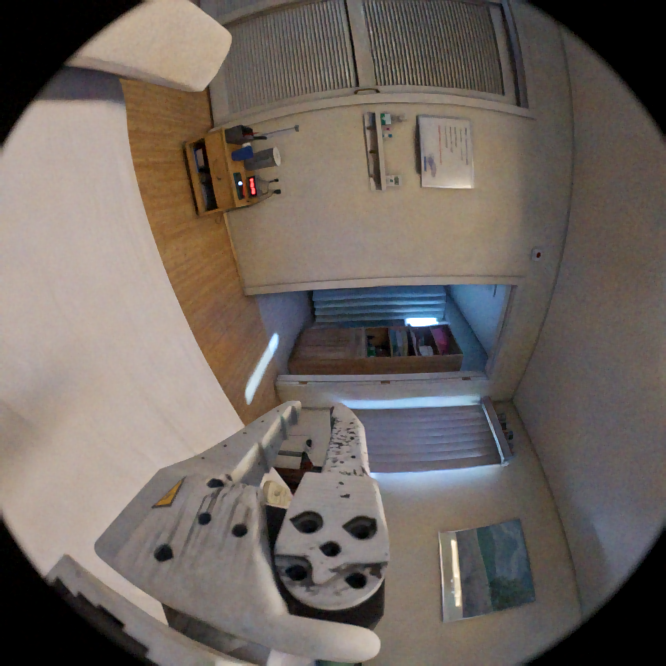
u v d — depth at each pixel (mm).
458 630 662
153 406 256
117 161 175
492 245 1369
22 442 85
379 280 1599
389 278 1583
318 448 2022
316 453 1979
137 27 54
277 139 1168
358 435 84
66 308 146
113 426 191
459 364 2434
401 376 2183
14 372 89
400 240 1449
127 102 527
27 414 96
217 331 1424
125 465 194
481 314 2915
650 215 488
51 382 126
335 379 2238
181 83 151
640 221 564
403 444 1865
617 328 841
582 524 811
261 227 1489
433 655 557
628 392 731
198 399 350
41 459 98
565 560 769
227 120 1138
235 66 923
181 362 318
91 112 116
